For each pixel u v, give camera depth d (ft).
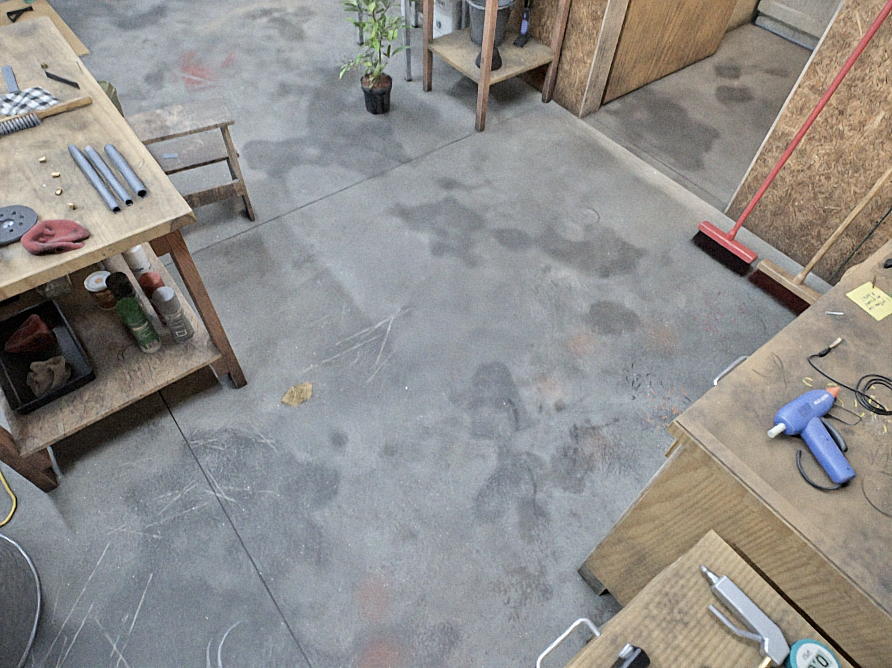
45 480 5.614
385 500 5.844
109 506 5.688
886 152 6.670
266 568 5.399
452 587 5.367
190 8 12.069
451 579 5.410
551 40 9.851
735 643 2.802
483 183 8.979
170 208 4.505
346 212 8.440
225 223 8.191
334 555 5.497
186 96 10.086
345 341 7.027
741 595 2.867
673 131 10.069
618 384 6.817
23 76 5.541
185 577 5.321
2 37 5.965
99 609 5.130
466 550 5.577
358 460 6.094
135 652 4.940
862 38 6.079
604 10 8.751
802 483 2.972
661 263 8.076
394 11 12.381
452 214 8.511
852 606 2.795
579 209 8.702
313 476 5.965
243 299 7.360
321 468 6.022
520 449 6.251
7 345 5.838
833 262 7.774
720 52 11.889
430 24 9.554
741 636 2.822
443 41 9.870
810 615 3.070
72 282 6.474
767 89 11.070
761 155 7.869
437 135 9.699
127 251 5.905
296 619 5.148
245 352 6.867
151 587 5.257
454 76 10.871
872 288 3.840
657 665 2.730
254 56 11.003
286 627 5.106
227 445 6.133
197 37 11.348
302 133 9.571
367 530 5.653
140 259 6.023
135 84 10.246
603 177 9.200
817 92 6.949
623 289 7.746
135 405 6.376
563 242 8.249
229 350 6.028
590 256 8.100
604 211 8.699
